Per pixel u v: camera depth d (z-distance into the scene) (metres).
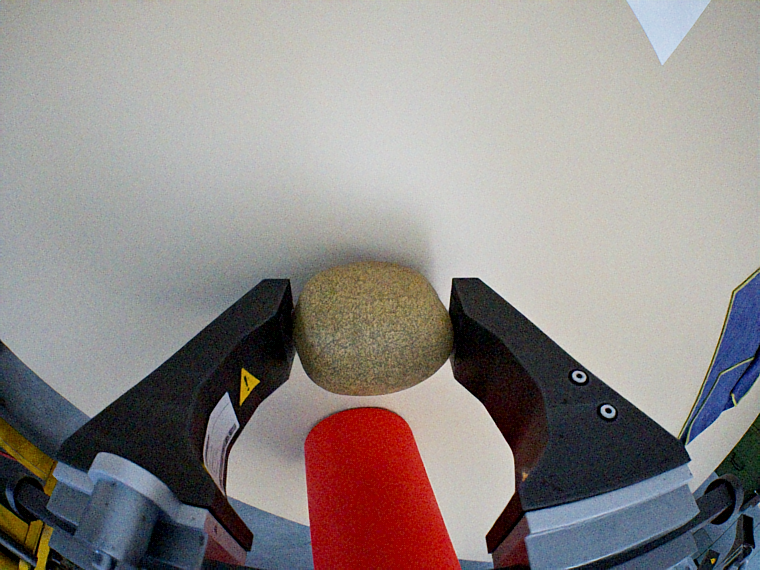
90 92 0.085
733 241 0.178
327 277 0.105
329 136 0.111
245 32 0.091
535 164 0.127
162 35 0.084
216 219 0.115
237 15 0.087
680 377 0.230
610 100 0.120
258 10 0.088
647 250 0.158
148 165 0.102
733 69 0.118
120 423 0.060
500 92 0.113
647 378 0.211
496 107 0.116
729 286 0.199
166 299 0.123
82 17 0.070
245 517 1.309
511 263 0.144
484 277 0.144
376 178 0.120
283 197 0.117
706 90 0.123
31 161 0.087
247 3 0.086
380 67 0.104
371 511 0.111
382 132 0.114
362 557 0.094
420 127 0.115
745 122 0.136
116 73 0.085
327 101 0.106
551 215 0.138
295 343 0.105
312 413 0.159
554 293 0.156
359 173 0.118
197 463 0.055
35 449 0.829
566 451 0.057
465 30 0.102
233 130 0.104
